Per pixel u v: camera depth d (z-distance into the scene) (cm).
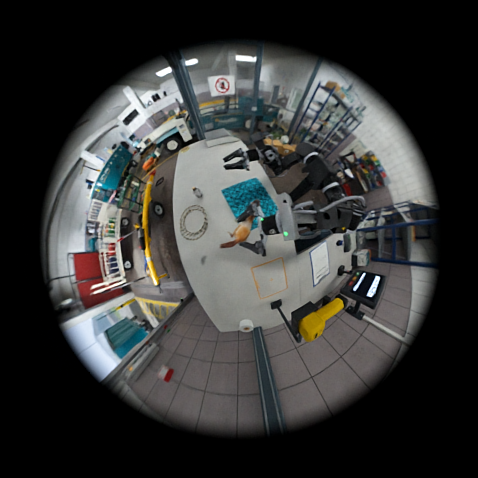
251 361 18.1
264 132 101.6
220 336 43.6
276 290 45.5
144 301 129.0
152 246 137.0
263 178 48.0
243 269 46.0
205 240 46.4
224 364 16.6
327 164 16.0
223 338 41.2
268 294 45.4
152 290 132.3
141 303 127.8
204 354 23.2
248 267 46.0
